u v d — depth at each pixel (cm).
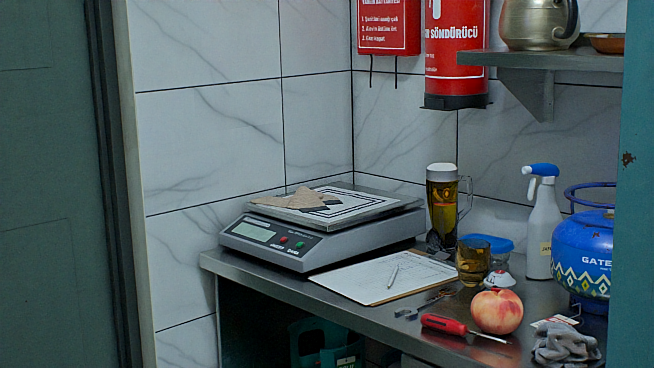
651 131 113.8
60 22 179.3
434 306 158.8
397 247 197.4
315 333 228.4
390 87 216.3
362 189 214.6
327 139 224.4
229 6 195.2
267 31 204.2
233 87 199.7
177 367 201.3
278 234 189.4
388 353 189.8
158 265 192.8
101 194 192.7
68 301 190.9
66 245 188.4
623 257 120.6
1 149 174.7
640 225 117.6
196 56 190.9
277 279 176.8
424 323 147.9
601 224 150.5
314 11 213.9
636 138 115.7
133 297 197.5
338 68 223.1
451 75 179.8
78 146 186.8
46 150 181.7
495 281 158.8
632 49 113.8
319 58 217.7
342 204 198.7
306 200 198.5
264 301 213.2
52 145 182.5
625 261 120.5
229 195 204.1
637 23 112.6
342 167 230.2
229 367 208.5
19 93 175.5
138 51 180.3
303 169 220.0
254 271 182.5
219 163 200.4
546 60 151.4
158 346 196.4
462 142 200.8
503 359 134.7
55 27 178.7
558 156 180.6
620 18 163.8
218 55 195.2
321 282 173.1
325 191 213.0
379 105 220.7
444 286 169.7
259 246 187.7
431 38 181.2
